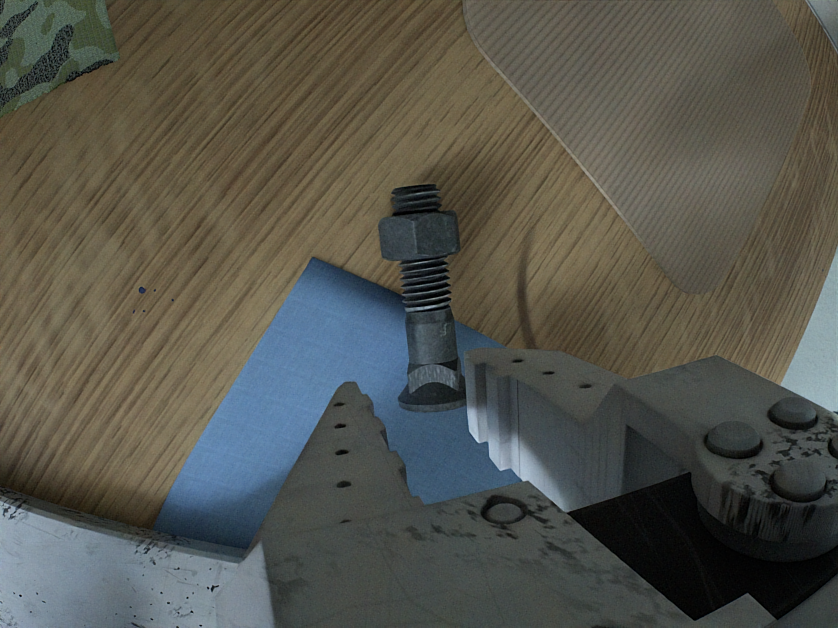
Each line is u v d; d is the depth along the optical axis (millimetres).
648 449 76
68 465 179
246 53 188
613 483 78
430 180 218
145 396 188
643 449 75
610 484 79
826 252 321
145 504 191
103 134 174
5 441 170
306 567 52
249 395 200
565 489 94
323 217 204
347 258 209
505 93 225
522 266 235
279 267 201
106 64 169
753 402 65
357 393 114
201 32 182
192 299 191
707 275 272
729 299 284
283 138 196
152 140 180
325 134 202
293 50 194
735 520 50
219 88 186
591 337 252
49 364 175
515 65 223
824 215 318
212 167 189
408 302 202
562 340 246
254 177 194
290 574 51
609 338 256
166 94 180
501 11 218
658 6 248
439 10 212
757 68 279
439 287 201
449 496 233
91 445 182
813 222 312
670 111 255
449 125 218
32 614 164
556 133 232
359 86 204
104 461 184
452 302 226
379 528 57
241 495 202
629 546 56
